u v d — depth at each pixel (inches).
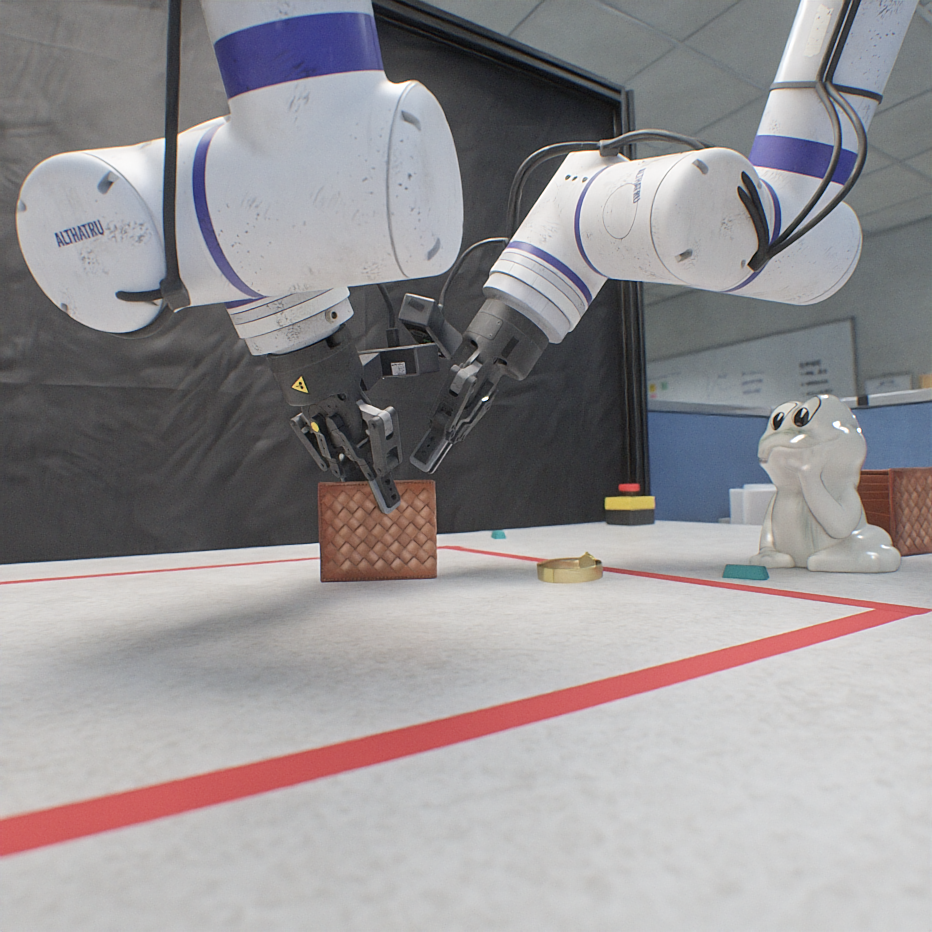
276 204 12.89
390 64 45.11
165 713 10.20
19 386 32.70
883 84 19.77
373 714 10.04
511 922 5.14
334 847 6.30
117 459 34.84
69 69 34.18
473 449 47.17
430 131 13.00
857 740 8.44
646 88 106.34
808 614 16.21
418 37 46.25
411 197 12.30
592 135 54.64
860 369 176.38
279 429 39.40
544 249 23.03
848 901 5.23
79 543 33.77
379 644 14.48
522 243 23.54
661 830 6.45
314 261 13.61
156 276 13.82
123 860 6.10
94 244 13.68
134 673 12.46
